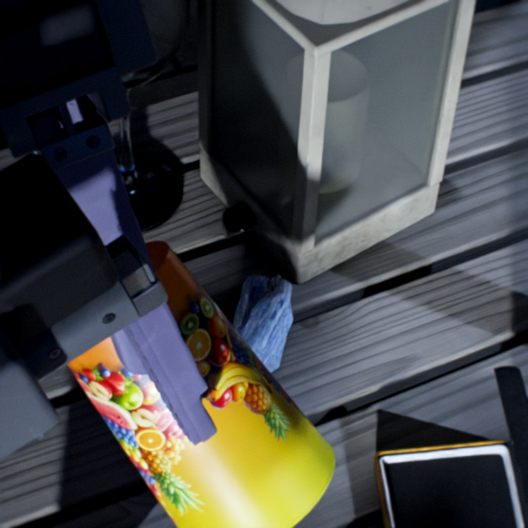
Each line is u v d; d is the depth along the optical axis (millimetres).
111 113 444
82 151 452
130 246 424
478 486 658
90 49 433
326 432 687
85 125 454
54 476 663
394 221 769
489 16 927
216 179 784
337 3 616
